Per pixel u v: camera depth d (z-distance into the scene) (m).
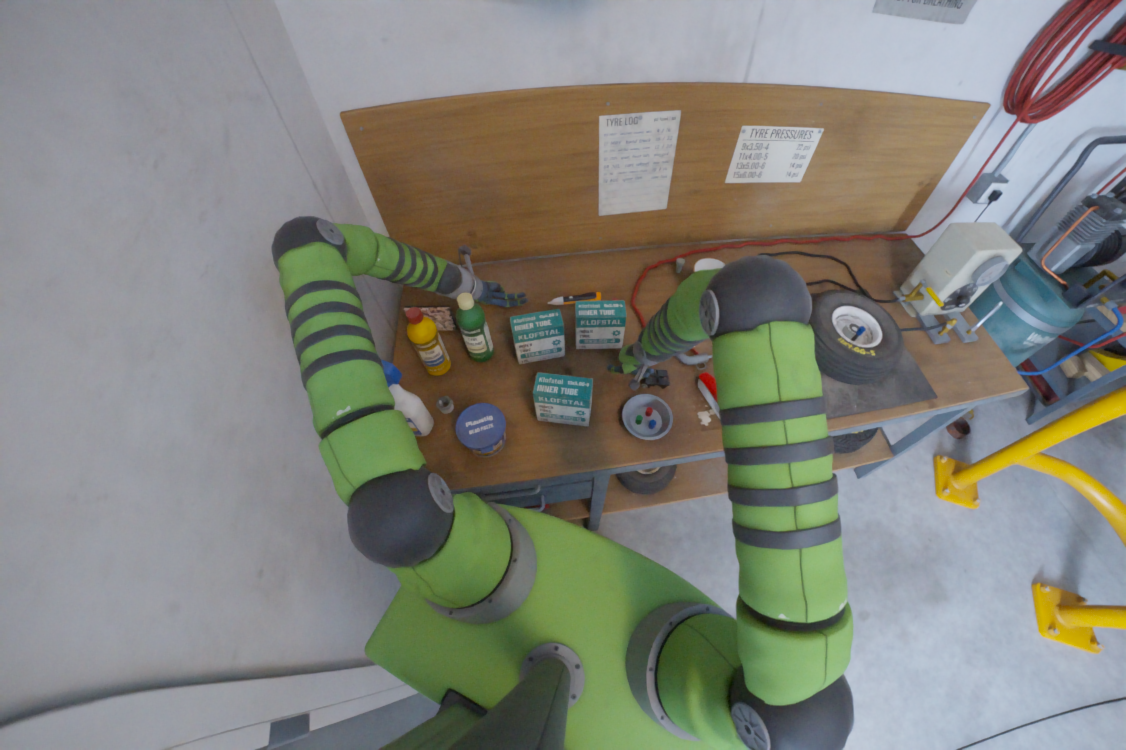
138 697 0.293
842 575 0.315
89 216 0.320
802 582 0.308
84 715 0.256
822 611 0.301
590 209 1.152
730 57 0.864
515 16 0.748
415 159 0.948
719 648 0.431
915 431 1.386
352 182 0.986
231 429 0.505
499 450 0.908
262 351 0.594
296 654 0.546
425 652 0.522
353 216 0.992
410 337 0.896
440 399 0.952
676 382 1.013
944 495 1.636
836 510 0.326
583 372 1.029
